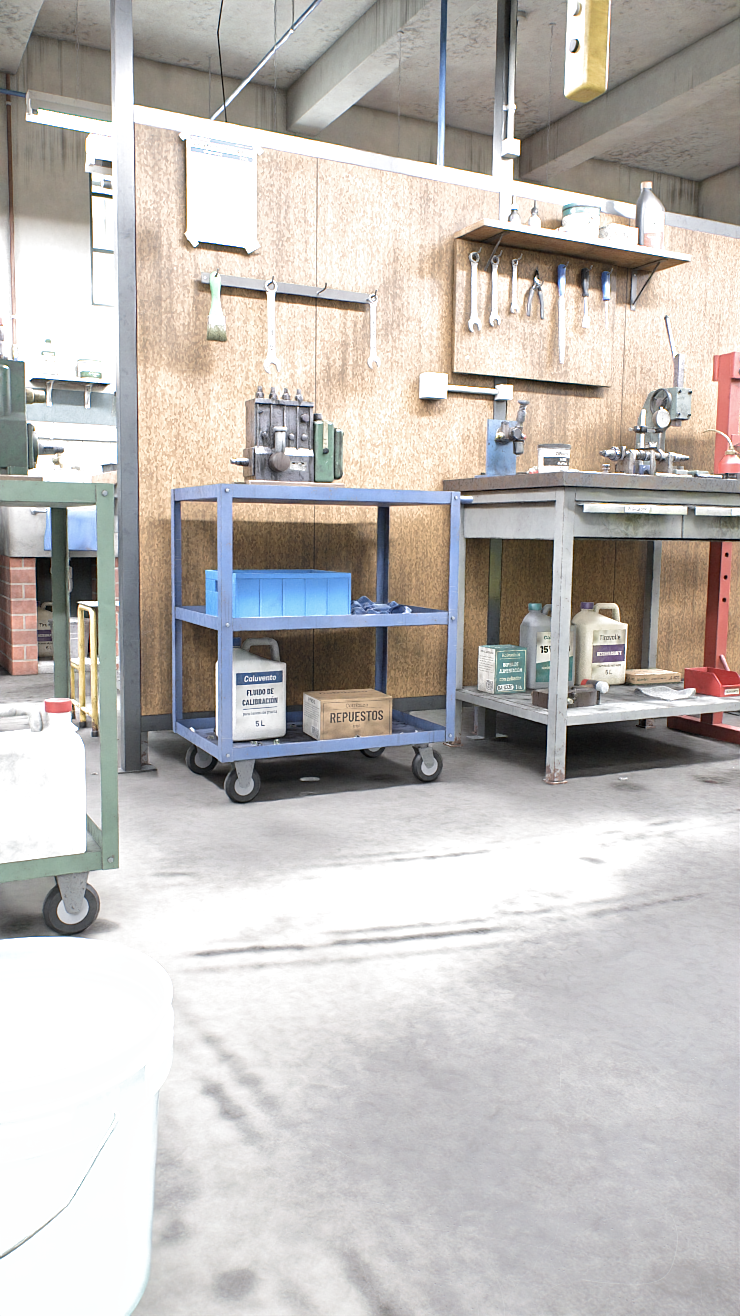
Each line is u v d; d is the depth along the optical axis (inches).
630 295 145.38
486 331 133.71
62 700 72.99
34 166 206.42
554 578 115.82
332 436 113.94
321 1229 42.08
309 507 126.87
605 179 269.01
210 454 120.46
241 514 123.00
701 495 122.84
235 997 62.85
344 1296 38.41
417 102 233.53
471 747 137.17
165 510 118.80
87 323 214.40
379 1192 44.48
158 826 98.74
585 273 138.60
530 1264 40.23
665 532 120.95
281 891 81.42
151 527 118.28
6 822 70.19
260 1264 40.02
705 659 146.30
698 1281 39.44
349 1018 60.34
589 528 115.85
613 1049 57.14
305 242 122.82
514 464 129.45
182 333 117.40
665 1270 40.00
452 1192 44.55
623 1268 40.08
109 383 212.37
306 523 126.92
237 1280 39.15
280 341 122.79
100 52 209.63
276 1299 38.21
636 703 126.68
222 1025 59.28
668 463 127.61
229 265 118.98
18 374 67.06
